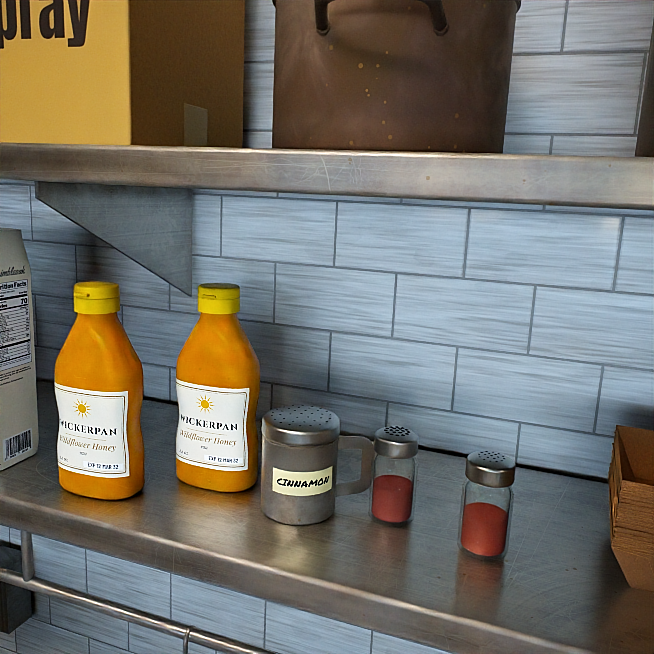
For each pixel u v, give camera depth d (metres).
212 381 0.601
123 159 0.486
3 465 0.650
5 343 0.634
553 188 0.383
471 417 0.741
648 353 0.663
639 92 0.627
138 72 0.530
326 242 0.767
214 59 0.650
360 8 0.454
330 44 0.467
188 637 0.550
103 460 0.587
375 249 0.747
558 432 0.710
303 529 0.563
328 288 0.776
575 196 0.380
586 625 0.453
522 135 0.671
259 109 0.767
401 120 0.463
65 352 0.585
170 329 0.867
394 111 0.462
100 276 0.893
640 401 0.674
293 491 0.560
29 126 0.556
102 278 0.892
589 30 0.632
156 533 0.546
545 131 0.661
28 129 0.557
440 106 0.466
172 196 0.763
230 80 0.688
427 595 0.479
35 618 1.061
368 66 0.459
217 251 0.821
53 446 0.714
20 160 0.520
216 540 0.540
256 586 0.511
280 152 0.441
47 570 1.031
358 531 0.564
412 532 0.567
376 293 0.756
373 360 0.772
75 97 0.537
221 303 0.594
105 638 1.012
